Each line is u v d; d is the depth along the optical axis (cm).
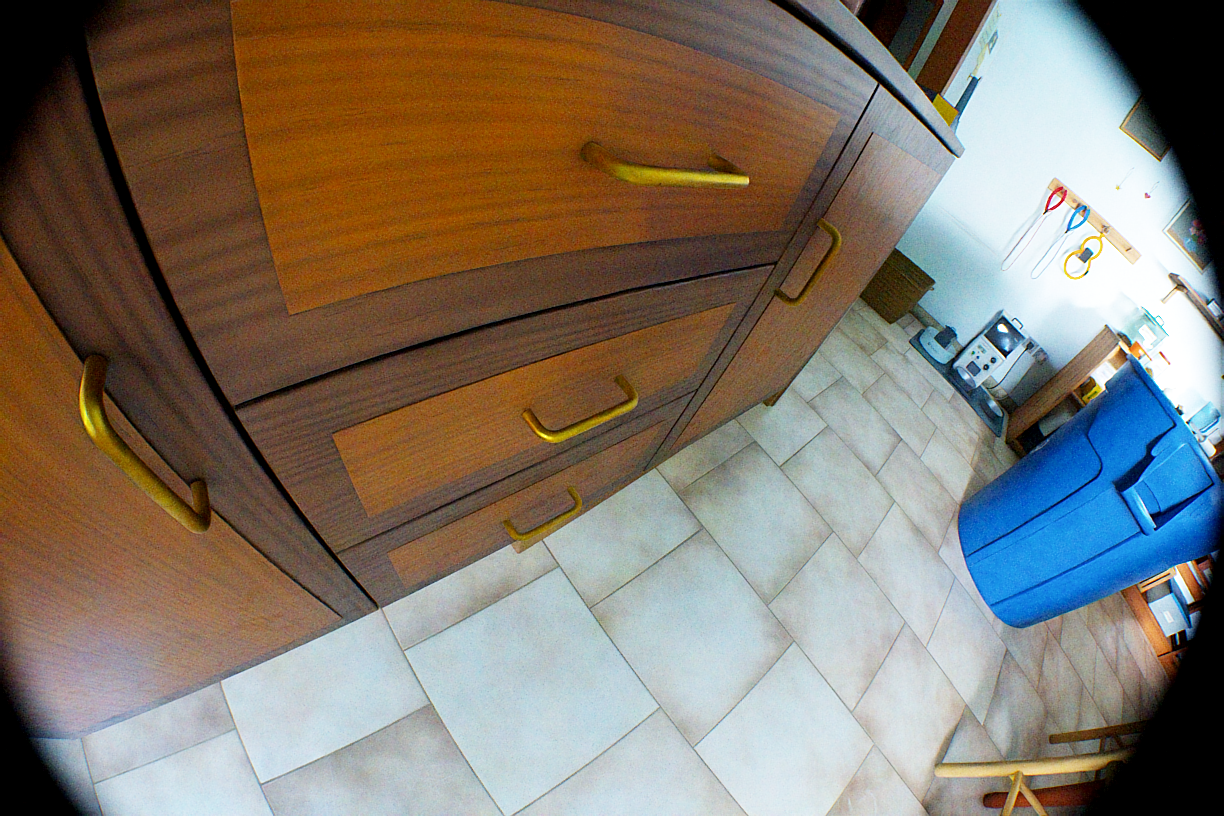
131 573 18.6
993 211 155.7
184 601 24.3
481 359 27.2
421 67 11.7
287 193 12.3
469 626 67.8
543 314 27.6
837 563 93.5
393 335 21.2
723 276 38.0
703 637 75.8
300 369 18.7
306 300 16.2
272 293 15.0
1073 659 87.1
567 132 17.5
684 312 39.0
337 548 33.7
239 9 6.8
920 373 170.4
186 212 10.3
